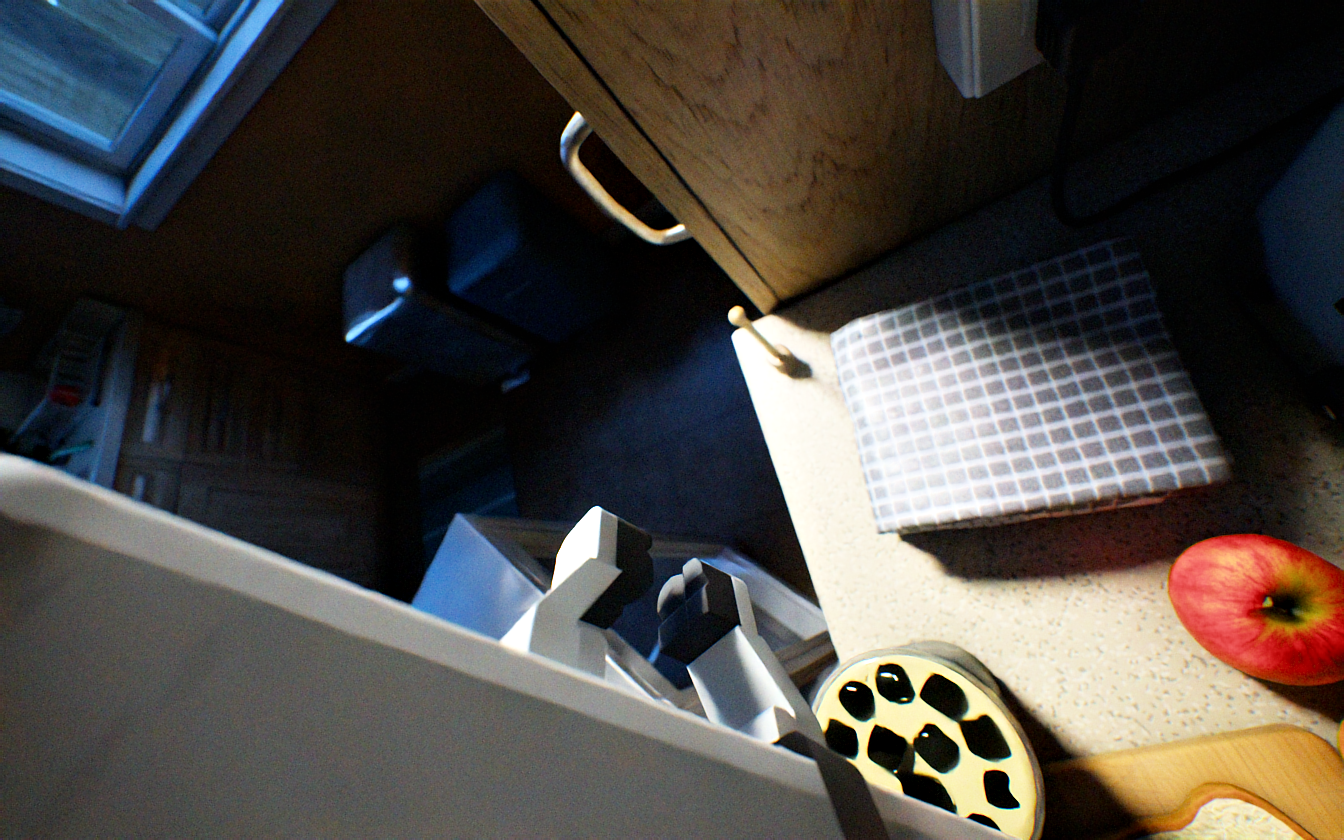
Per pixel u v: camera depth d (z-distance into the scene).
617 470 1.656
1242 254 0.284
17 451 1.709
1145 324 0.284
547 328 1.708
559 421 1.833
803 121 0.296
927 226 0.410
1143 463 0.270
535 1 0.219
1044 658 0.320
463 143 1.414
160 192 1.339
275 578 0.057
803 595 1.159
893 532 0.325
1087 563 0.320
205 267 1.589
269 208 1.460
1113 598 0.310
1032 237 0.375
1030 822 0.198
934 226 0.412
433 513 2.069
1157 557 0.304
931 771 0.218
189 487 1.627
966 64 0.245
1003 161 0.362
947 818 0.098
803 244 0.396
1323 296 0.245
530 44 0.230
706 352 1.582
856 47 0.263
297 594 0.057
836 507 0.403
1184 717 0.285
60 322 1.655
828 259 0.420
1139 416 0.275
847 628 0.380
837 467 0.410
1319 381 0.255
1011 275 0.308
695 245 1.696
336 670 0.053
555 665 0.071
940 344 0.326
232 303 1.742
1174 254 0.331
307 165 1.372
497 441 1.969
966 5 0.219
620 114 0.269
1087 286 0.291
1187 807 0.262
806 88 0.278
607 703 0.070
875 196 0.366
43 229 1.371
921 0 0.249
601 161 1.562
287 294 1.760
